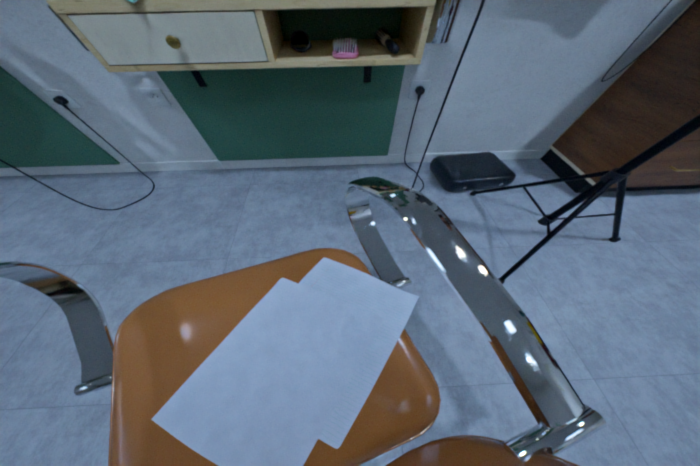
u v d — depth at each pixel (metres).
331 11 0.761
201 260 0.987
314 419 0.316
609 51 0.918
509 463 0.198
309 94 1.004
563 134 1.253
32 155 1.233
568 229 1.075
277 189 1.274
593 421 0.208
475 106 1.107
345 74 0.937
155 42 0.618
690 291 0.878
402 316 0.408
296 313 0.405
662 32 0.855
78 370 0.732
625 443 0.612
